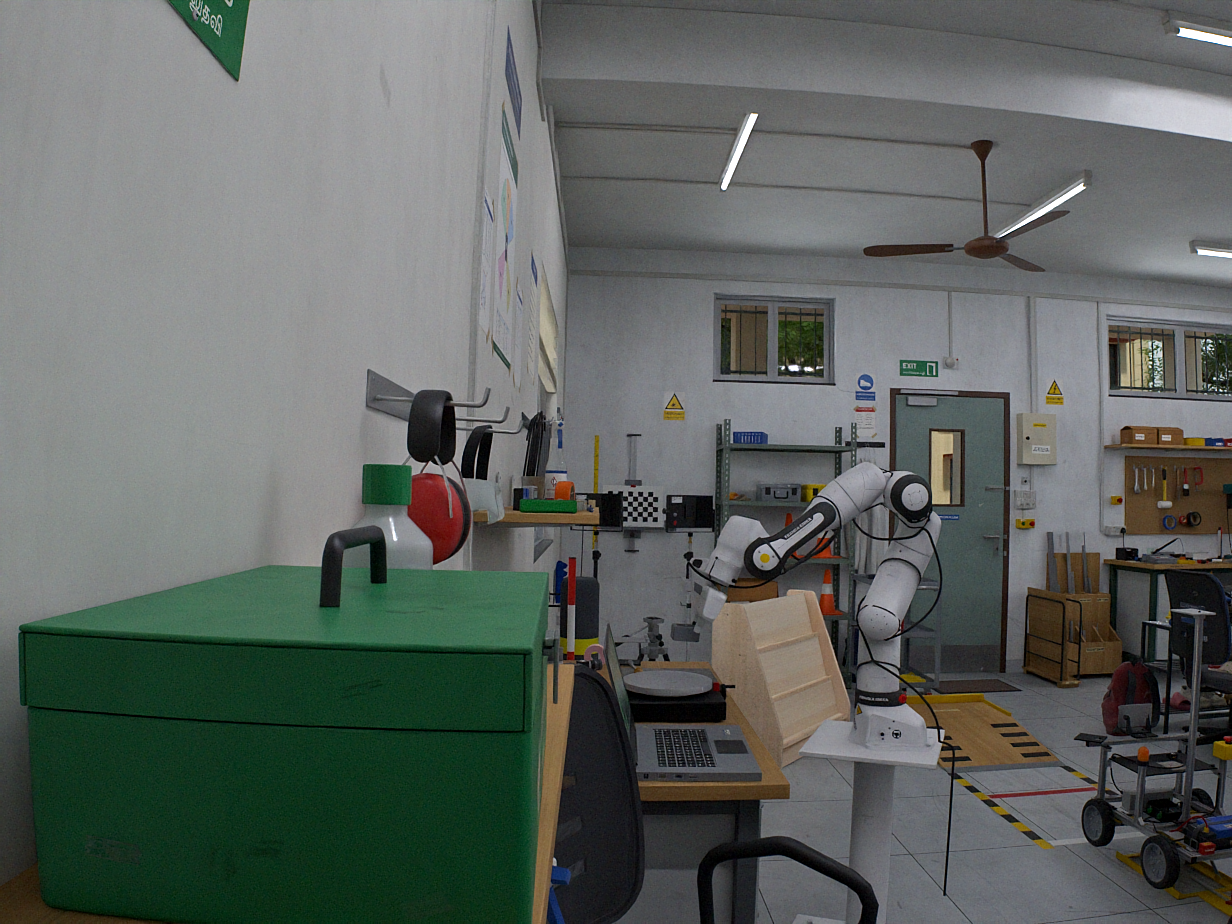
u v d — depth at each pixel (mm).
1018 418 6269
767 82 3003
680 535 6119
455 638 325
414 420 896
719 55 2998
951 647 6196
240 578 498
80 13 350
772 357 6292
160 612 350
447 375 1411
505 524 1784
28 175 328
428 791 307
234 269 558
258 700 303
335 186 771
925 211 5152
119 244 409
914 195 4866
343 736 305
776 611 4501
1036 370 6293
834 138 4098
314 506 747
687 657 5237
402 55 993
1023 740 4227
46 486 355
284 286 655
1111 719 4411
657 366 6161
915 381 6264
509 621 373
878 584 2180
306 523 726
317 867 302
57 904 291
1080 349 6353
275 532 651
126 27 393
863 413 6230
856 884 1345
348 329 837
